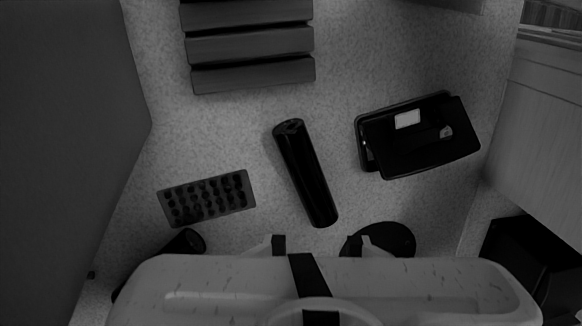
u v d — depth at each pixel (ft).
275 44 0.868
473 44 1.075
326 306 0.425
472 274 0.557
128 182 1.045
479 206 1.394
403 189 1.271
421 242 1.413
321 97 1.051
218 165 1.081
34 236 0.355
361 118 1.091
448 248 1.465
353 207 1.261
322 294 0.463
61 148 0.450
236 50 0.855
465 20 1.034
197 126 1.013
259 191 1.152
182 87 0.956
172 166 1.052
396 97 1.102
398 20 0.995
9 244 0.310
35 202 0.368
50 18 0.455
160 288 0.538
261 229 1.221
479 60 1.104
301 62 0.901
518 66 1.104
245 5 0.814
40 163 0.392
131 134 0.769
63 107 0.474
